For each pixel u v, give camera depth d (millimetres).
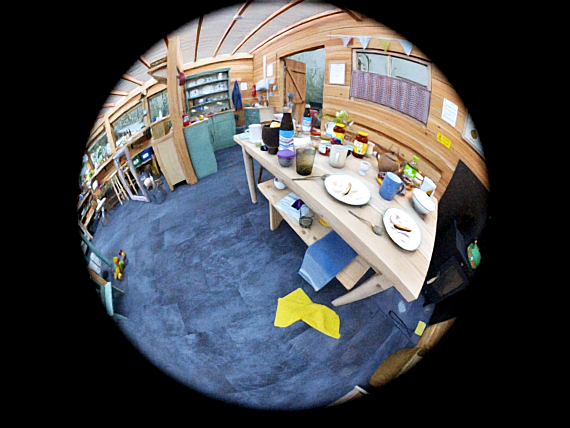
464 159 270
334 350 493
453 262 288
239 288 872
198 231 1230
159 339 319
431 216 389
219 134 2605
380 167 601
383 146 1025
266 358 471
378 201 458
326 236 704
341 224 394
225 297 805
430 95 315
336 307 757
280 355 496
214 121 2338
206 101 2098
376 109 902
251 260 1053
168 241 1096
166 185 1874
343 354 449
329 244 668
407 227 338
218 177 1951
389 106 786
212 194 1656
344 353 454
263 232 1259
